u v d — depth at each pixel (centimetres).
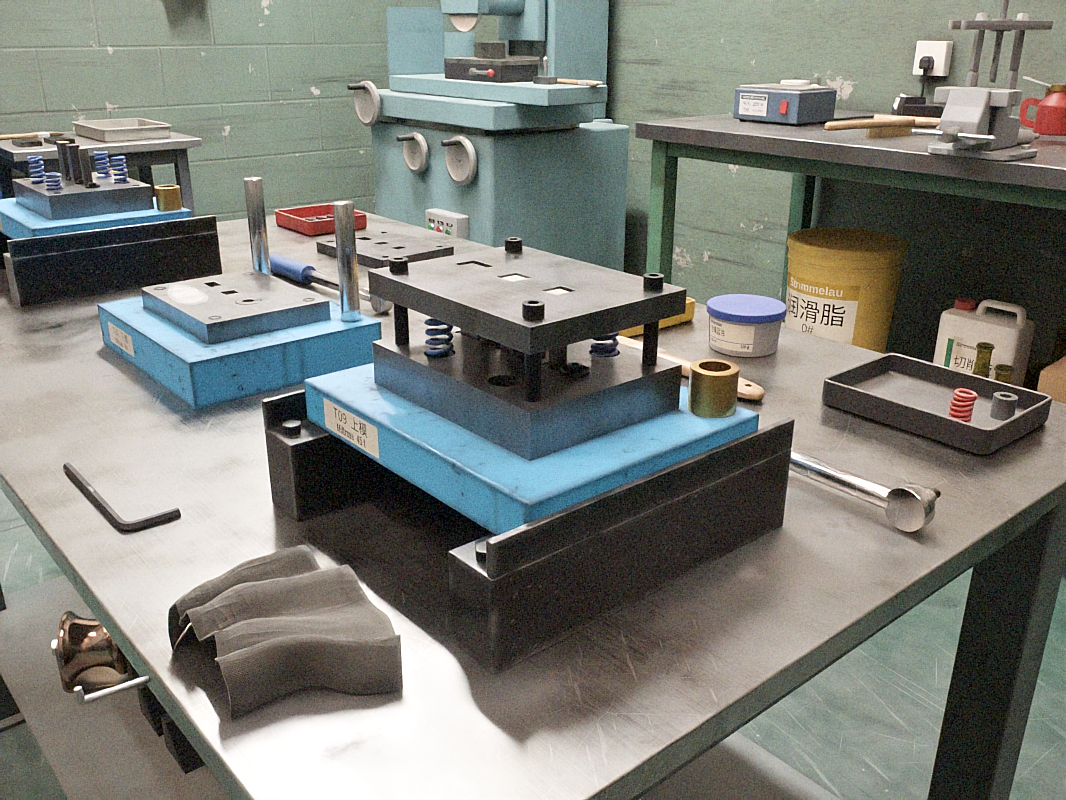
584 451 57.6
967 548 65.7
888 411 84.6
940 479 75.2
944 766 99.6
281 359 92.2
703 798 118.3
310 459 67.5
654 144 248.7
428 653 54.3
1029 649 91.2
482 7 306.0
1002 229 258.6
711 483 60.9
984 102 176.7
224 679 48.4
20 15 305.8
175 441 81.3
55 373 96.7
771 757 124.9
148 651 54.3
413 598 59.4
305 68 371.9
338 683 50.9
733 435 62.1
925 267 277.7
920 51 260.5
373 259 137.5
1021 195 183.0
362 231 162.1
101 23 321.5
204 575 61.8
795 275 253.8
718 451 60.3
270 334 94.2
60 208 122.9
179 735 123.4
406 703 50.3
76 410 87.6
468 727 48.6
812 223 302.8
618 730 48.5
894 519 67.9
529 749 47.2
